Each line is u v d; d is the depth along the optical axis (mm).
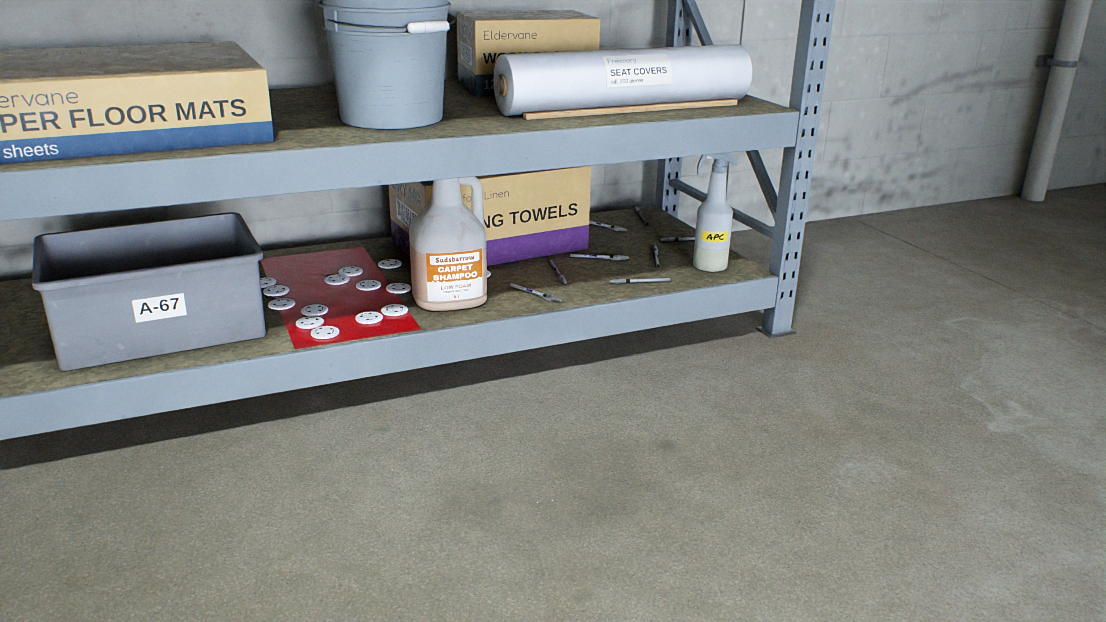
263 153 1625
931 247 2920
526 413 1912
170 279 1721
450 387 2008
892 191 3238
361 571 1450
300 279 2136
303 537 1525
